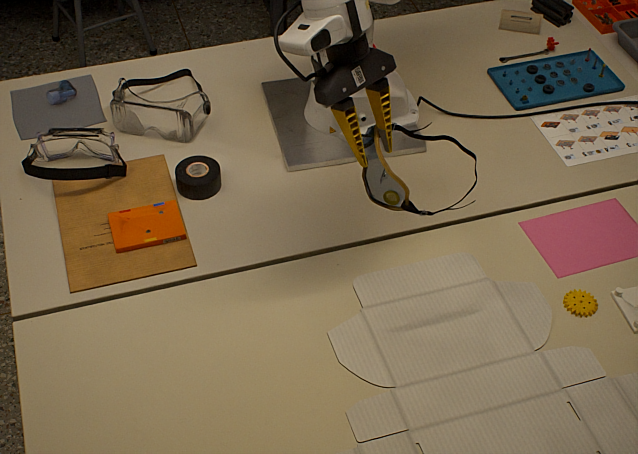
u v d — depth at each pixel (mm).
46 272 1512
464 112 1828
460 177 1690
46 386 1352
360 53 1237
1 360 2342
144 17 3483
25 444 1283
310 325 1439
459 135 1776
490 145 1756
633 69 1973
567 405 1335
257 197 1645
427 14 2082
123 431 1299
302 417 1319
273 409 1328
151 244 1547
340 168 1704
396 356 1394
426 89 1880
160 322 1440
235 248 1555
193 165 1651
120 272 1508
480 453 1277
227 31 3422
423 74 1917
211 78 1899
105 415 1318
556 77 1910
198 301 1471
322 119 1742
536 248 1563
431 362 1387
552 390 1354
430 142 1760
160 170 1688
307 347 1408
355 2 1192
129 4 3236
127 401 1335
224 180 1677
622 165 1719
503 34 2027
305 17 1222
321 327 1436
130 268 1515
